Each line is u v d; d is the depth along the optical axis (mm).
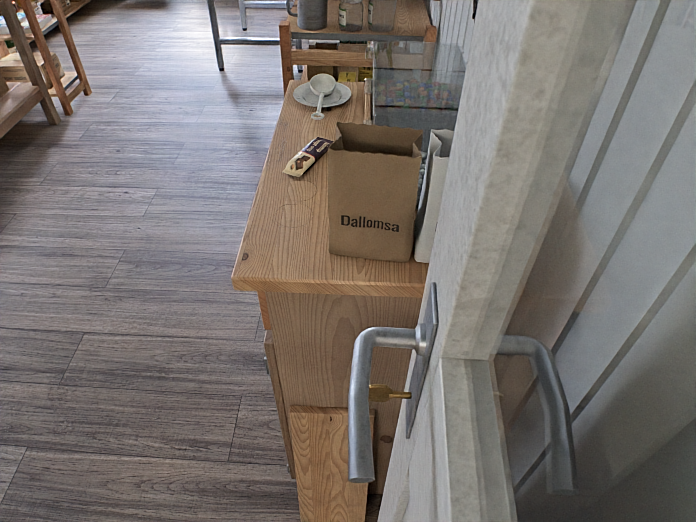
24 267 1834
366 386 354
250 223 709
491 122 224
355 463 316
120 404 1431
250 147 2481
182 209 2107
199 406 1435
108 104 2814
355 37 1510
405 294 641
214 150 2456
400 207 583
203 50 3425
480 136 246
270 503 1240
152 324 1652
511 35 196
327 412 903
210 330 1640
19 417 1387
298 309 704
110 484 1259
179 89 2962
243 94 2918
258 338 1621
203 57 3332
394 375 825
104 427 1376
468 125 280
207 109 2774
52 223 2026
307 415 904
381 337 389
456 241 297
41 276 1802
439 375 331
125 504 1224
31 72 2408
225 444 1353
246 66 3223
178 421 1398
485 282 279
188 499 1240
